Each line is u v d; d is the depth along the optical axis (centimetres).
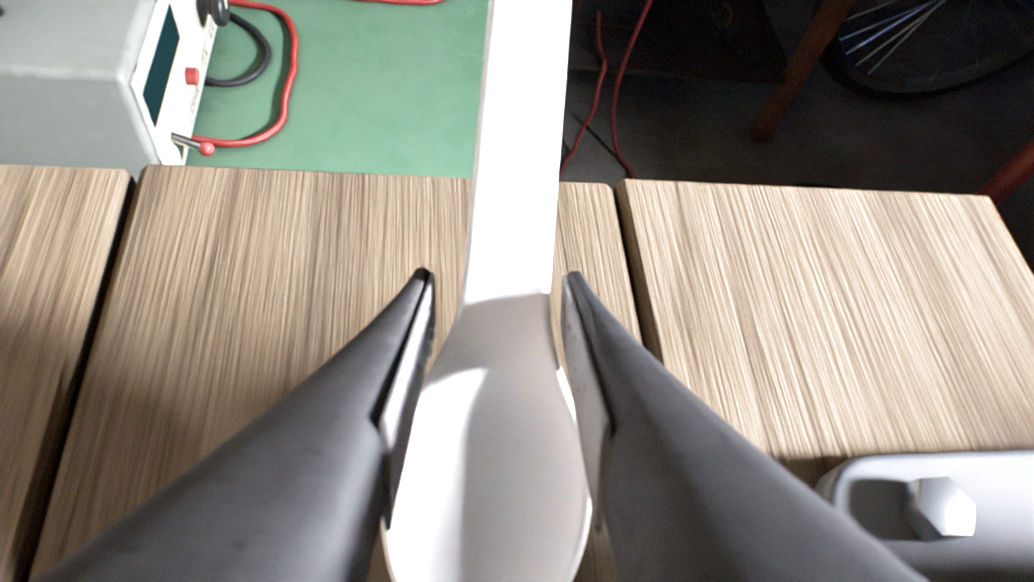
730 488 7.7
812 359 23.1
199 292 20.8
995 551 18.9
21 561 16.6
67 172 22.4
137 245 21.4
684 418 9.2
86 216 21.6
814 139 165.4
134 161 48.1
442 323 21.6
